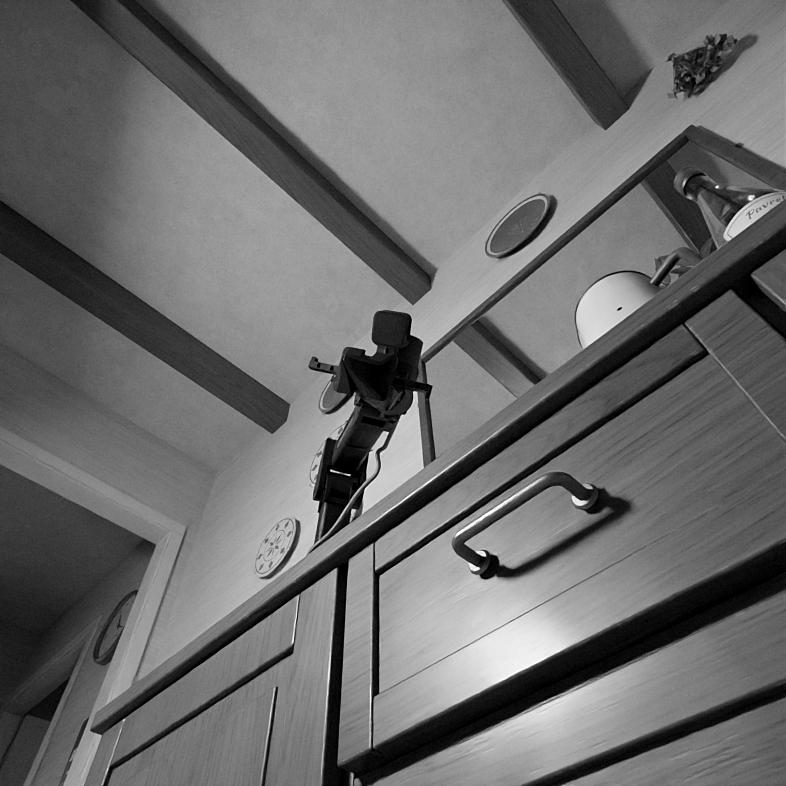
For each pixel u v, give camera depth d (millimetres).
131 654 1983
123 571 2994
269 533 1895
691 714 298
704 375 422
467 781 368
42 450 2200
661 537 368
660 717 308
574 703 346
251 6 1730
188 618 2043
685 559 347
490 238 1951
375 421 950
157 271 2204
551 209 1803
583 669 377
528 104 1896
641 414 445
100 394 2523
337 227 2005
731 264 438
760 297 444
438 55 1812
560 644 376
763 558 320
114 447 2460
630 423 447
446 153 1979
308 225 2113
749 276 442
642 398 453
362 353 765
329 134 1938
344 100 1880
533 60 1824
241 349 2407
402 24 1763
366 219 2074
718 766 282
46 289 2238
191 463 2718
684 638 322
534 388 525
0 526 2983
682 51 1768
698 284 449
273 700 576
